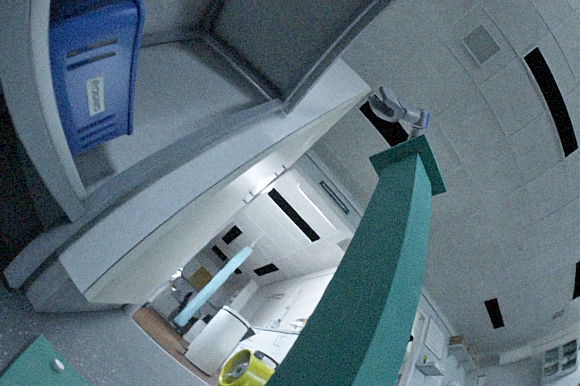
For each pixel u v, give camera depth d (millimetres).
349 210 2681
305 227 3696
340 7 442
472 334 2951
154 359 708
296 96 674
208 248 6747
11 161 199
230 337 1783
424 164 504
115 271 304
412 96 1833
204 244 1574
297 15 508
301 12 497
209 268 7093
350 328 206
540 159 1268
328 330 221
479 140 1652
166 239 439
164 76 536
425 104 1803
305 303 3511
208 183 489
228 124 503
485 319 2621
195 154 500
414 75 1705
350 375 154
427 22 1324
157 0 400
